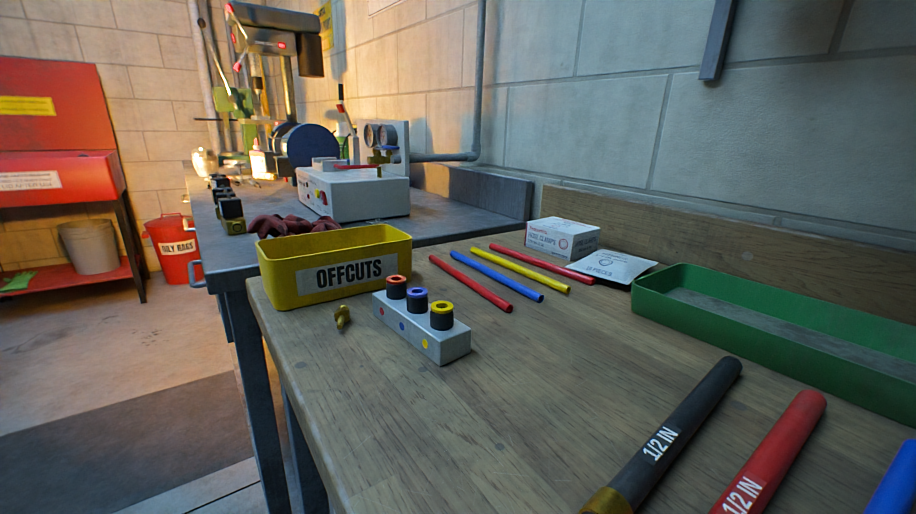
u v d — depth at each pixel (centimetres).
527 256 67.7
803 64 51.3
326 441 29.4
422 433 30.4
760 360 40.0
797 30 51.2
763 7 53.6
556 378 37.3
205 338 208.1
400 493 25.5
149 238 286.1
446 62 115.4
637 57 68.9
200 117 281.4
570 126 83.2
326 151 129.7
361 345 42.0
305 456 66.8
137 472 128.0
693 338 45.0
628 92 71.4
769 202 56.9
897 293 45.9
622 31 70.3
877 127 46.8
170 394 164.1
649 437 30.6
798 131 52.9
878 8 45.1
